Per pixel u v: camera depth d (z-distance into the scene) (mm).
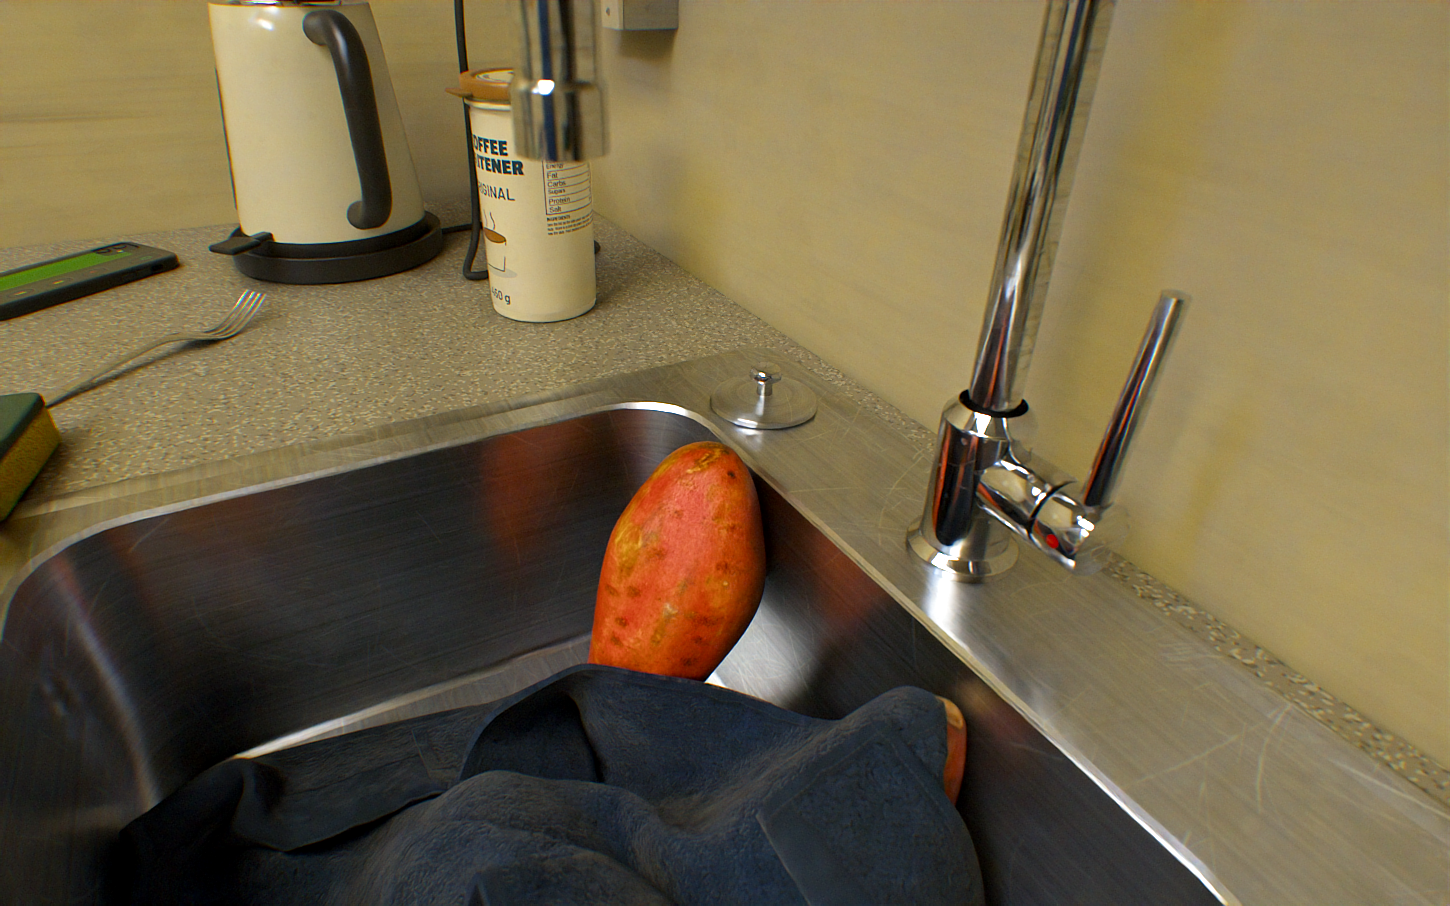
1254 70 329
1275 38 320
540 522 543
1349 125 306
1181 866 278
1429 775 308
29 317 638
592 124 216
